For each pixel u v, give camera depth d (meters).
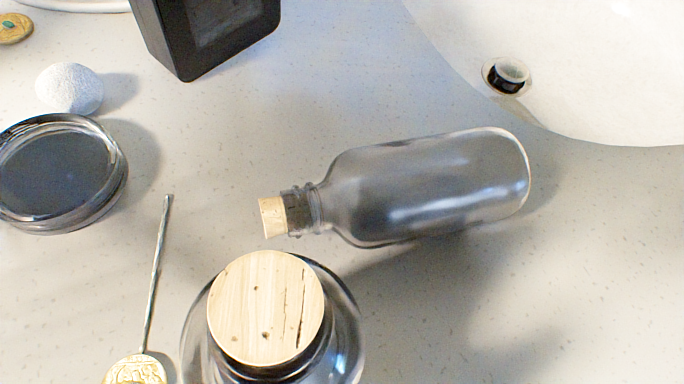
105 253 0.152
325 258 0.161
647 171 0.201
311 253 0.162
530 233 0.177
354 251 0.164
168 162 0.173
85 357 0.136
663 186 0.198
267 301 0.052
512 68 0.446
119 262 0.151
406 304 0.157
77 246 0.152
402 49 0.221
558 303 0.164
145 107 0.185
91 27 0.203
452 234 0.173
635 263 0.177
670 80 0.467
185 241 0.158
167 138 0.178
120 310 0.144
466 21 0.489
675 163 0.206
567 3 0.515
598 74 0.480
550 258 0.173
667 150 0.210
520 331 0.157
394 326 0.152
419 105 0.204
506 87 0.467
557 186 0.191
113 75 0.191
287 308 0.052
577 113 0.448
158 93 0.189
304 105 0.196
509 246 0.173
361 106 0.199
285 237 0.164
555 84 0.467
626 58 0.490
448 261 0.167
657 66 0.477
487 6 0.494
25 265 0.147
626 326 0.163
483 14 0.495
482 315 0.158
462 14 0.486
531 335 0.157
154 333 0.142
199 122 0.184
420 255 0.167
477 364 0.149
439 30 0.477
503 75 0.444
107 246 0.154
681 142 0.423
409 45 0.223
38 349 0.135
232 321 0.051
